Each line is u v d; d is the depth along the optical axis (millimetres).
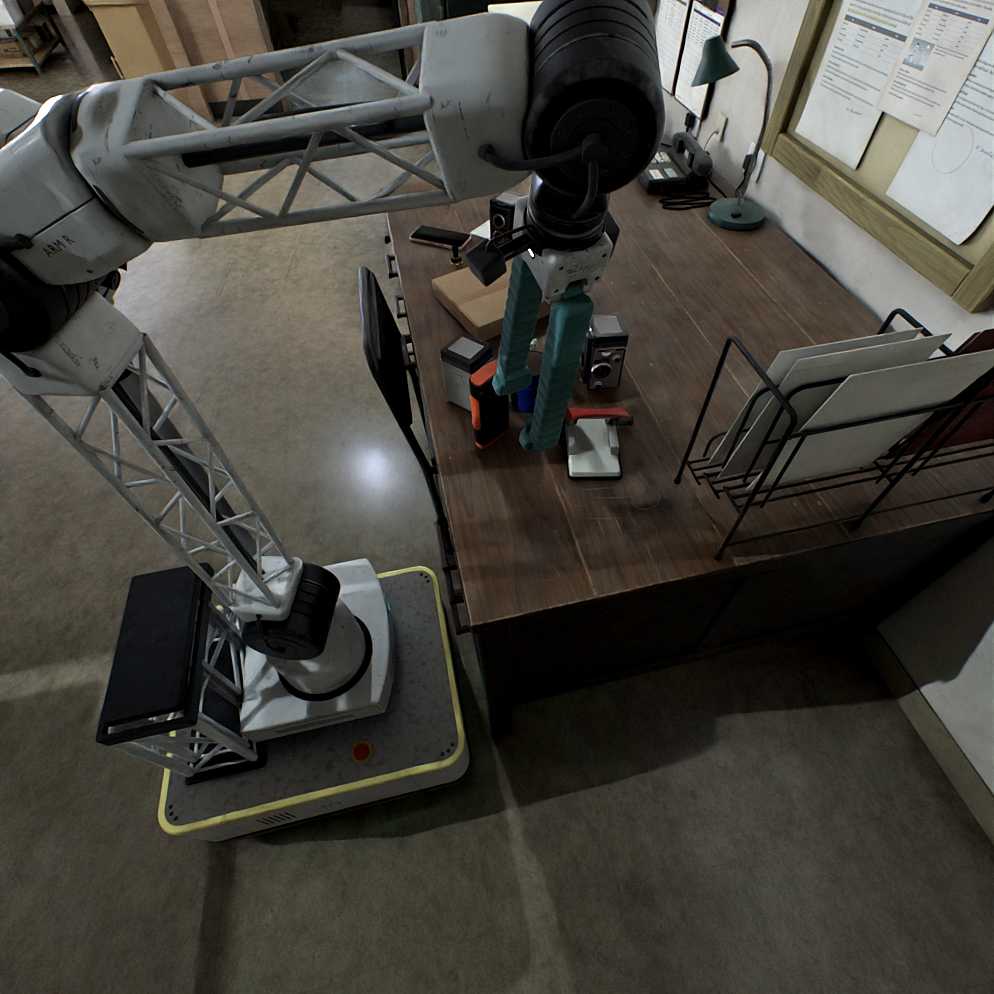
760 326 1325
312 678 1086
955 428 784
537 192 399
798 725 1507
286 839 1360
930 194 1164
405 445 2154
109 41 3947
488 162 362
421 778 1243
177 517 1957
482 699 1561
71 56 5134
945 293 1158
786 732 1496
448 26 344
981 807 1351
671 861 1323
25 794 1433
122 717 915
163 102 391
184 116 411
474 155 357
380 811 1394
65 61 5047
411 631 1388
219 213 428
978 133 1057
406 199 395
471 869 1318
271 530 890
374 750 1219
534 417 676
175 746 1086
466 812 1390
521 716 1531
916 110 1162
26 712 1556
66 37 5485
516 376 732
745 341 1290
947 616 1339
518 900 1281
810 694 1557
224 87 4124
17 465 2116
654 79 316
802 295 1401
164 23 3730
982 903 1275
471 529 978
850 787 1415
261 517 859
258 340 2568
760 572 1028
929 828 1361
